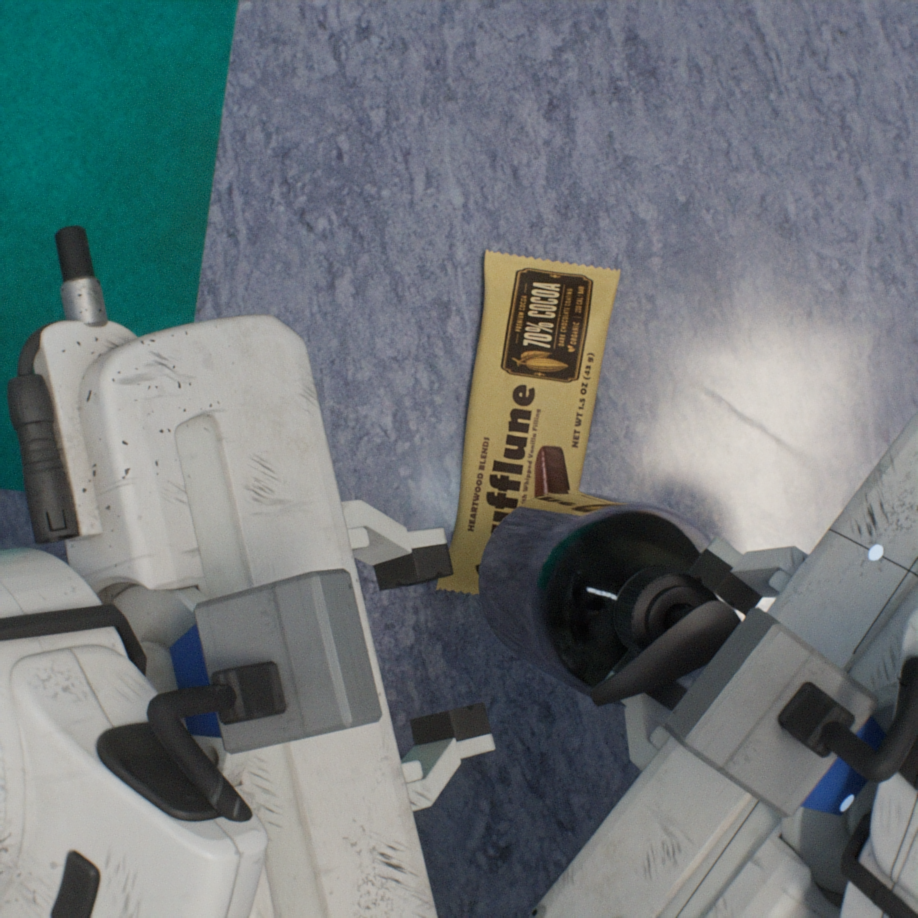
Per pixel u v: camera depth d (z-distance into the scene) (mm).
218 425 499
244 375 508
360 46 885
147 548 472
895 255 879
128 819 392
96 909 402
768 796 427
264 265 881
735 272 879
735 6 885
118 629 437
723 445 876
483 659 873
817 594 513
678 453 876
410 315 880
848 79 883
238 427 502
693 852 496
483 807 870
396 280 880
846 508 523
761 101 883
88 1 884
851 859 426
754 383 877
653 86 883
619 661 569
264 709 407
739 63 883
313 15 886
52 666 410
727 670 423
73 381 485
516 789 870
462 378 878
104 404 477
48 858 405
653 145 882
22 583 428
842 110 882
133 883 395
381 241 881
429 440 877
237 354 508
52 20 884
